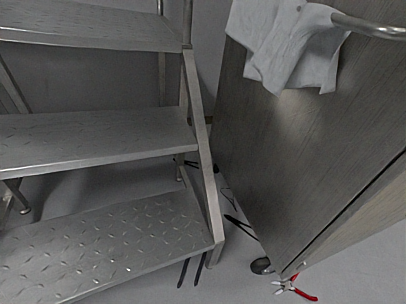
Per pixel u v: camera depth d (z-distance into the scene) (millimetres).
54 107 958
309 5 296
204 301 618
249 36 440
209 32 1016
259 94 546
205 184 562
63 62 862
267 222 601
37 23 474
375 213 437
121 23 616
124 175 923
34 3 593
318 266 759
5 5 525
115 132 537
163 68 947
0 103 875
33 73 850
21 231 504
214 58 1114
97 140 503
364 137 319
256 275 698
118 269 474
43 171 431
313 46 349
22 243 485
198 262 698
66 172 883
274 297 658
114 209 583
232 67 653
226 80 703
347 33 297
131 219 570
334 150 369
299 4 327
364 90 310
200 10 938
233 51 634
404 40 251
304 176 444
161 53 902
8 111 903
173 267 674
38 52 814
